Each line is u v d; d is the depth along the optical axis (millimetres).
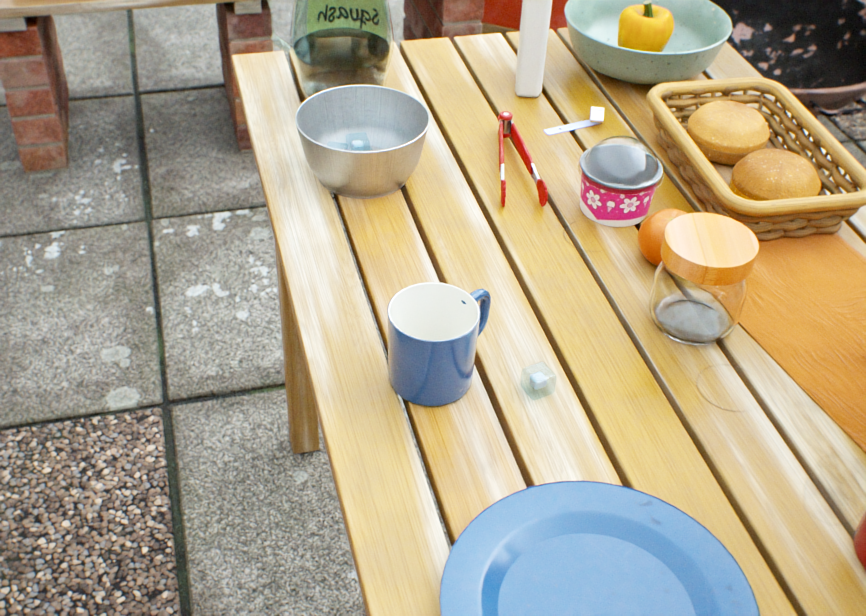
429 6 2619
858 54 2356
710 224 978
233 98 2545
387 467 869
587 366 972
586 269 1085
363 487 852
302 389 1755
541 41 1306
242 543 1706
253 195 2474
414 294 931
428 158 1241
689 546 798
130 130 2685
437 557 801
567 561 796
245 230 2366
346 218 1143
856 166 1142
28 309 2134
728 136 1210
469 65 1434
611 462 901
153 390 1967
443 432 902
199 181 2513
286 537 1718
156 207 2424
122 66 2950
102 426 1892
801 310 1042
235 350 2058
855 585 794
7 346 2047
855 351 997
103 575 1648
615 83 1401
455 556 781
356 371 957
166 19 3193
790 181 1125
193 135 2675
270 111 1314
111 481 1795
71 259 2265
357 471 865
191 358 2036
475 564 778
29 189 2465
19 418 1901
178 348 2057
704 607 763
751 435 911
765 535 828
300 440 1834
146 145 2631
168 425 1913
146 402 1943
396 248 1103
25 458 1828
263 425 1909
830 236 1142
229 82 2604
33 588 1625
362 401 927
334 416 912
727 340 1006
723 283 941
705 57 1338
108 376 1992
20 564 1658
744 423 922
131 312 2137
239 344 2071
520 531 806
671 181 1238
